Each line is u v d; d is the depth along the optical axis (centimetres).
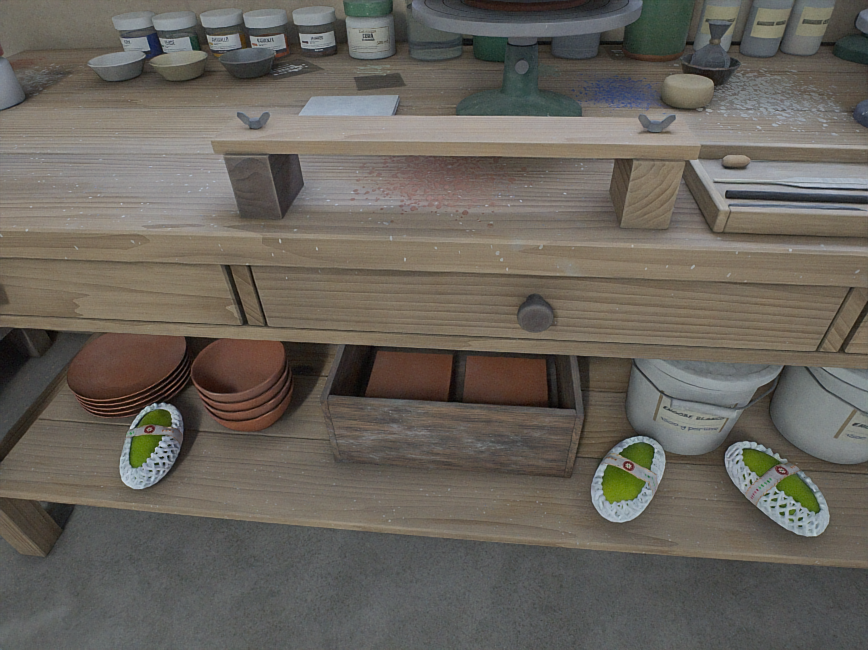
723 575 100.9
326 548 107.6
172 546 108.8
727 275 45.6
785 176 52.1
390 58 91.2
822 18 82.5
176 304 59.7
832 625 93.3
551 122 46.7
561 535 82.8
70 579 103.9
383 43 89.7
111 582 103.3
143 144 65.3
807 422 89.3
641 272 46.3
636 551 81.9
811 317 52.0
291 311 58.6
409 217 49.4
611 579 101.1
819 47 90.1
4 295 61.7
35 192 56.2
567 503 86.9
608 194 51.6
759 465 83.5
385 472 92.5
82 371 104.0
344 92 77.9
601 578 101.3
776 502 79.8
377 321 58.2
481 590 100.4
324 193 53.6
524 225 47.7
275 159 47.7
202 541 109.4
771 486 80.4
